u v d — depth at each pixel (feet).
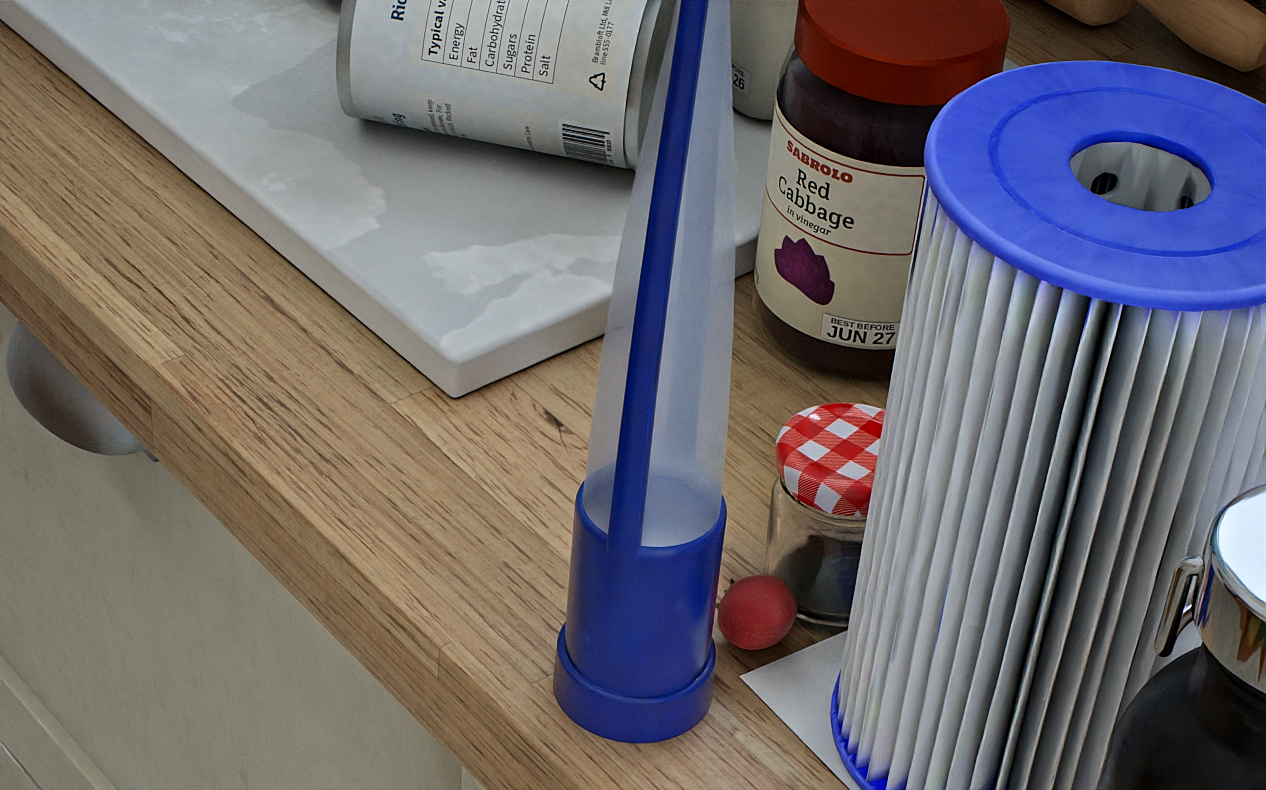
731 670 2.683
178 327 3.042
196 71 3.319
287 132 3.228
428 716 2.770
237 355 3.009
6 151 3.283
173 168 3.270
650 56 3.086
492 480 2.874
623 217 3.130
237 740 3.645
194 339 3.027
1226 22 3.423
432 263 3.048
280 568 2.920
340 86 3.126
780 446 2.646
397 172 3.176
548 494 2.862
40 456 3.822
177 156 3.248
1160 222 2.122
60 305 3.127
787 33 3.169
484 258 3.059
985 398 2.220
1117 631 2.346
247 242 3.165
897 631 2.419
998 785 2.443
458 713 2.711
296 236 3.092
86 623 3.942
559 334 3.007
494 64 3.053
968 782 2.517
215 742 3.714
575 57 3.028
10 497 3.992
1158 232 2.112
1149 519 2.255
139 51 3.347
